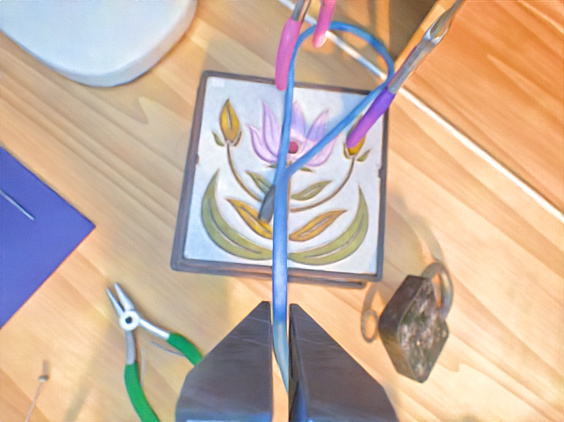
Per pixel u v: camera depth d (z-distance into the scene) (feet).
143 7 0.813
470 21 0.982
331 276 0.760
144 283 0.808
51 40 0.784
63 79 0.866
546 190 0.921
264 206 0.737
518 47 0.981
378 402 0.283
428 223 0.883
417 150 0.910
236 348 0.335
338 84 0.921
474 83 0.953
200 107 0.795
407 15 0.969
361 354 0.821
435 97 0.938
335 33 0.943
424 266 0.865
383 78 0.921
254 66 0.911
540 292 0.878
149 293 0.805
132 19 0.806
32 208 0.804
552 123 0.953
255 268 0.749
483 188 0.908
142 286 0.806
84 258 0.806
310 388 0.290
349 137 0.744
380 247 0.778
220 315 0.810
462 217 0.892
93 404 0.761
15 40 0.799
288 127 0.783
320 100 0.824
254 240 0.761
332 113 0.821
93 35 0.793
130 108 0.868
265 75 0.909
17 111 0.845
